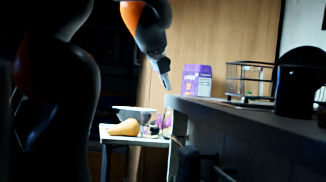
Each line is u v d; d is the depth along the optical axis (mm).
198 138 1423
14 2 6335
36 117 6663
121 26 6592
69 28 1493
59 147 1460
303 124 841
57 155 1456
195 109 1316
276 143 733
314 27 2180
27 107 6622
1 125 319
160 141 1945
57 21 1447
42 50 1434
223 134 1159
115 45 6786
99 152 3550
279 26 2596
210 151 1274
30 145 1475
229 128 985
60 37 1493
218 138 1202
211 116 1137
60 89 1430
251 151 953
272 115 1037
